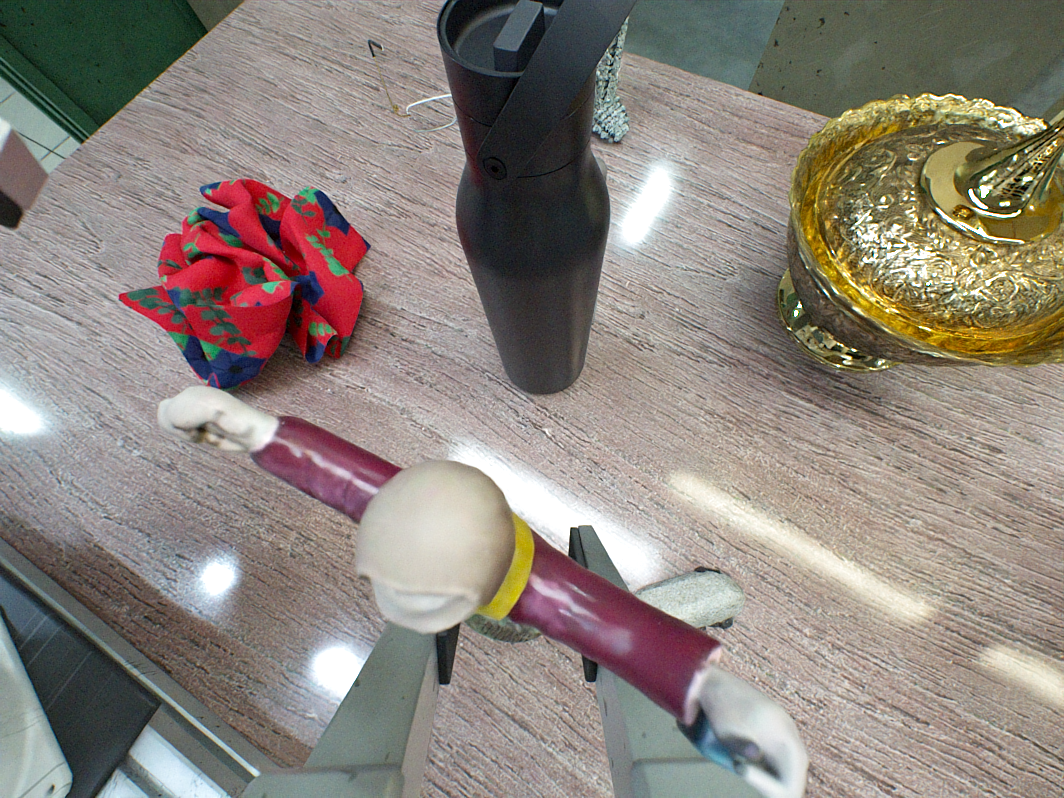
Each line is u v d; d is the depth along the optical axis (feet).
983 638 0.880
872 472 0.994
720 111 1.371
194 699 0.899
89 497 1.060
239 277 1.076
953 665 0.867
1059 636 0.875
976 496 0.968
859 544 0.947
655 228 1.239
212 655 0.935
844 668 0.874
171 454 1.087
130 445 1.099
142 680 0.877
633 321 1.147
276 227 1.172
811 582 0.927
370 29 1.577
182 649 0.941
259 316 0.910
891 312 0.780
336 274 1.082
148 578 0.993
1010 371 1.056
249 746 0.865
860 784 0.813
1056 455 0.988
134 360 1.178
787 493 0.988
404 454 1.059
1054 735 0.824
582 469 1.027
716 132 1.344
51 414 1.137
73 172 1.415
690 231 1.230
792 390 1.066
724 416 1.053
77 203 1.371
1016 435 1.006
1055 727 0.827
